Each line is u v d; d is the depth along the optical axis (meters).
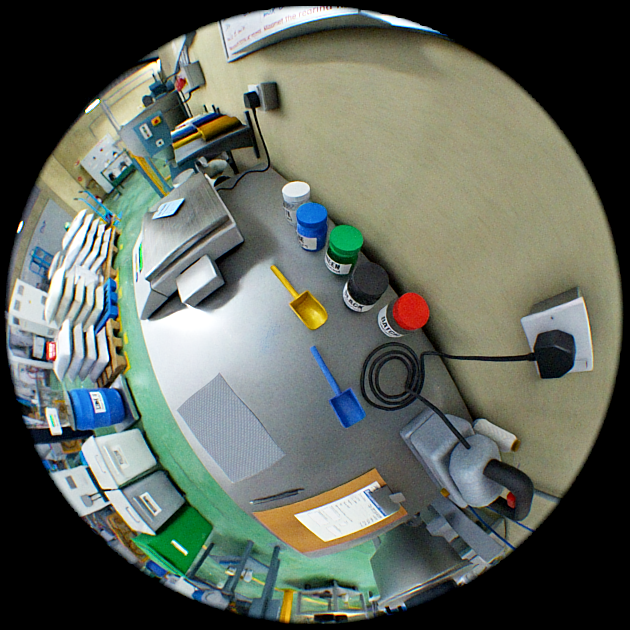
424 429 0.236
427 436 0.214
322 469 0.272
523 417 0.138
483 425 0.188
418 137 0.119
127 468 0.516
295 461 0.277
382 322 0.303
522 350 0.136
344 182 0.296
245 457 0.277
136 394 1.086
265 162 0.523
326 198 0.391
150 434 0.994
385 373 0.318
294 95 0.176
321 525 0.223
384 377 0.316
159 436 0.999
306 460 0.278
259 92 0.174
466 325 0.235
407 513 0.219
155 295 0.313
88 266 1.097
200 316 0.350
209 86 0.274
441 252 0.214
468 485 0.100
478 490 0.088
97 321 1.128
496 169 0.072
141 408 1.054
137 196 1.881
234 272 0.373
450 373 0.337
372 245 0.363
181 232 0.286
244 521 0.807
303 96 0.169
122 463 0.506
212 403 0.305
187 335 0.340
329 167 0.296
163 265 0.278
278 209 0.417
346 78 0.096
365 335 0.336
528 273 0.098
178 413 0.296
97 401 0.651
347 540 0.202
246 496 0.249
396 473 0.261
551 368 0.061
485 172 0.086
